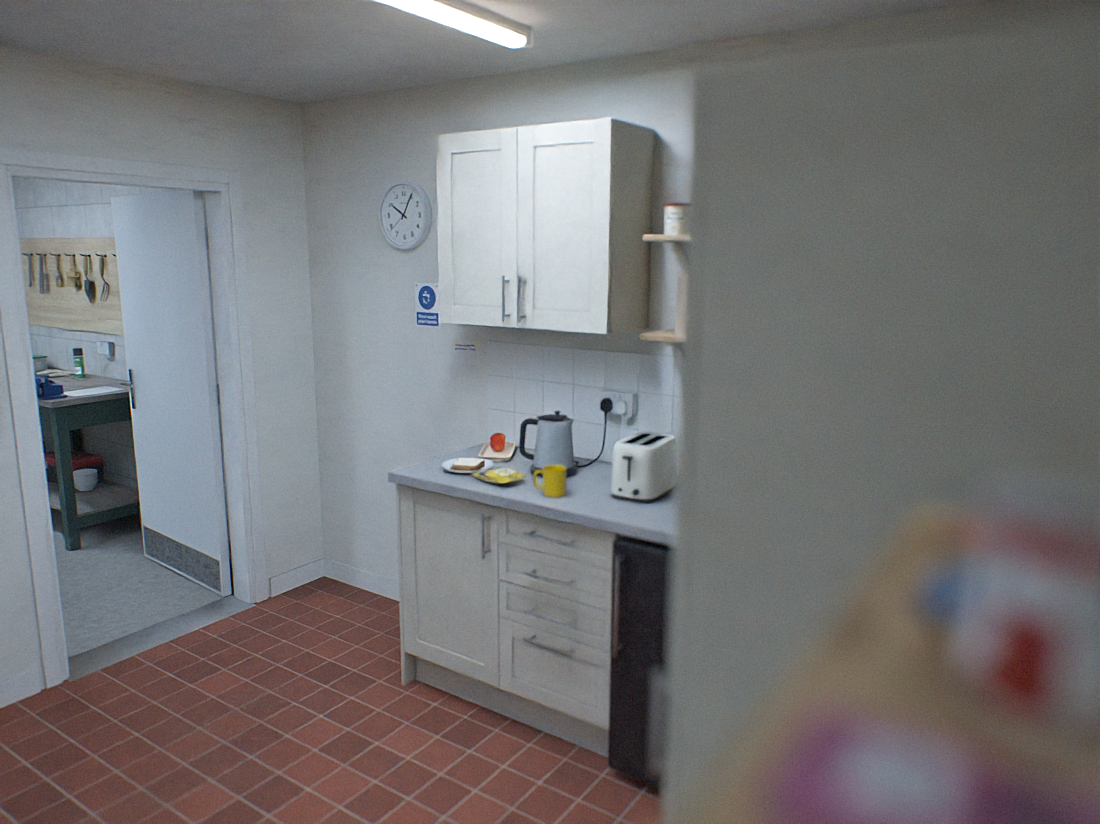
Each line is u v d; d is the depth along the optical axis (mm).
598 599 2644
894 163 851
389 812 2520
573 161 2762
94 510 4778
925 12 2366
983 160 805
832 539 951
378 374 3898
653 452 2671
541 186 2850
